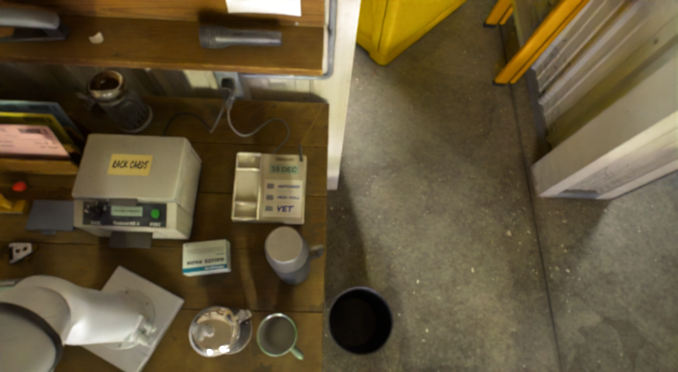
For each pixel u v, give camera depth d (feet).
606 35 4.851
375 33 6.164
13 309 1.167
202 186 3.096
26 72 3.358
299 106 3.413
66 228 2.876
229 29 2.444
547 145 6.027
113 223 2.584
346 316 5.131
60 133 2.891
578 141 4.953
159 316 2.664
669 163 4.671
